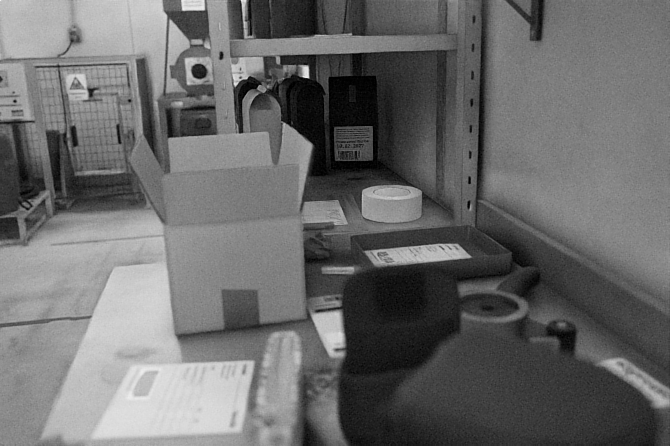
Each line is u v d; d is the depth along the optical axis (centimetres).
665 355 72.8
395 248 115.9
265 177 79.9
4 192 407.4
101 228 446.3
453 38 122.6
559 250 94.2
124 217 472.7
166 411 68.3
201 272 84.4
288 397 52.9
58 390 238.9
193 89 503.2
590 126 89.2
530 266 103.6
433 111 152.9
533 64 103.6
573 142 93.8
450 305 61.7
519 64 108.3
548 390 36.8
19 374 251.3
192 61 495.9
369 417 59.1
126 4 543.9
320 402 69.3
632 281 82.6
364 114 185.9
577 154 93.0
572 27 91.6
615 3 81.5
